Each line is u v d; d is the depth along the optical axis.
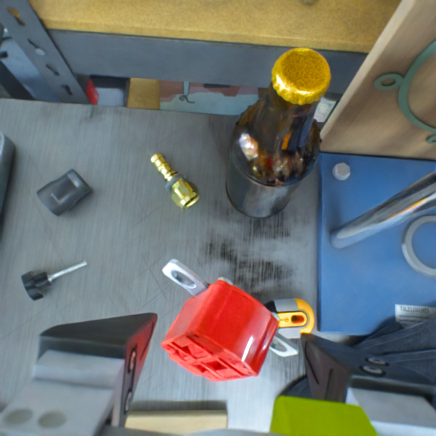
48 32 0.346
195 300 0.163
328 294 0.324
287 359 0.323
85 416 0.087
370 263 0.330
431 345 0.299
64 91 0.442
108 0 0.338
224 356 0.144
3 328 0.323
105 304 0.329
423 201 0.188
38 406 0.088
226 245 0.343
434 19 0.191
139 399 0.313
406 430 0.094
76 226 0.343
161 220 0.346
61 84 0.460
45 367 0.098
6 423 0.082
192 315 0.149
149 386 0.315
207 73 0.392
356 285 0.326
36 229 0.342
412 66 0.226
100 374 0.098
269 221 0.349
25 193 0.349
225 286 0.148
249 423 0.311
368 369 0.110
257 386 0.317
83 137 0.362
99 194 0.350
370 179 0.347
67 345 0.106
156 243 0.342
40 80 0.739
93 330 0.116
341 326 0.318
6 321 0.324
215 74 0.393
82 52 0.372
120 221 0.345
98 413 0.089
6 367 0.316
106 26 0.337
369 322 0.319
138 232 0.343
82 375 0.098
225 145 0.364
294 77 0.169
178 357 0.171
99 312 0.327
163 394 0.314
